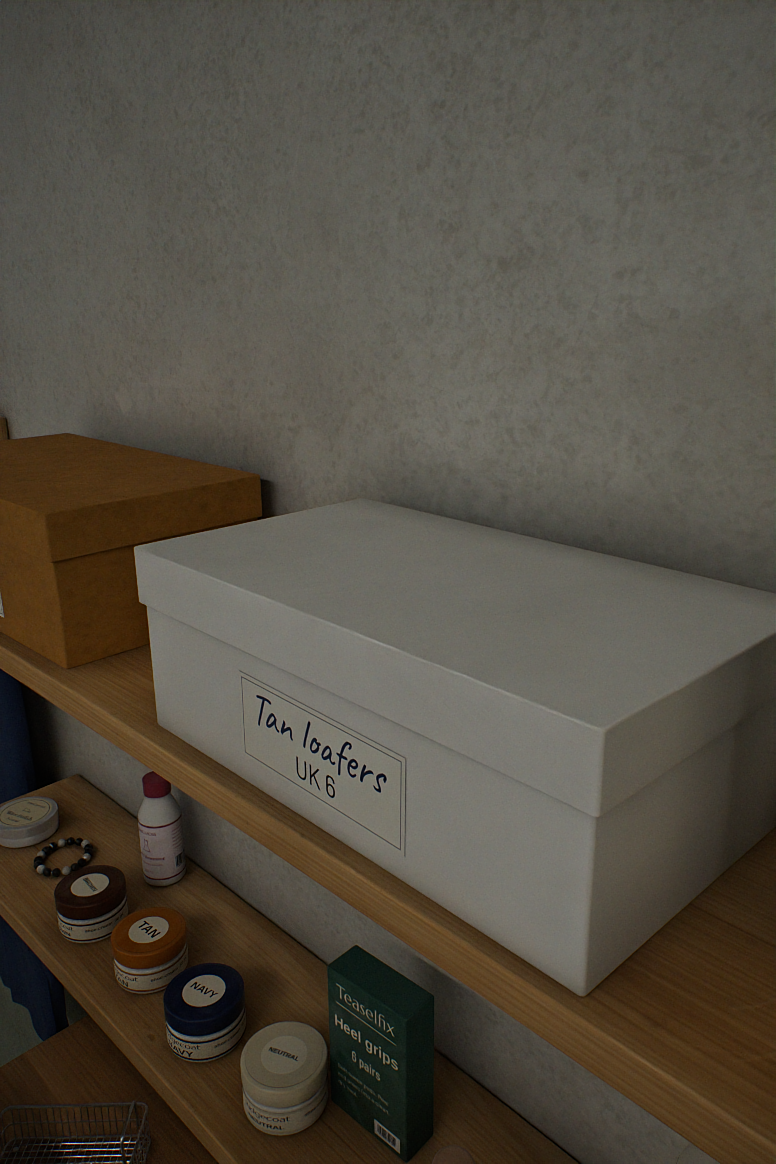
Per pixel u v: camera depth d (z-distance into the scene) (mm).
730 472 445
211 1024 699
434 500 591
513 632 374
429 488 592
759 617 390
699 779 359
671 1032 316
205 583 454
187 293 737
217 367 731
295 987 785
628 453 482
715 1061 304
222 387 732
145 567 497
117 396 856
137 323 802
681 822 356
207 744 496
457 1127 656
